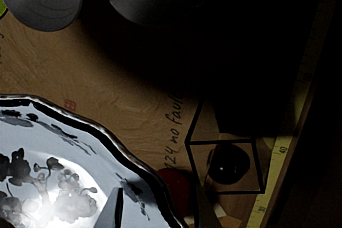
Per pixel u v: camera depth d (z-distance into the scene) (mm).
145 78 574
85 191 319
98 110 619
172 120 598
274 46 511
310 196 1749
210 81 554
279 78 530
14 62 611
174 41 538
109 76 586
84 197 320
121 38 553
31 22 441
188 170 635
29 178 323
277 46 510
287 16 489
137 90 586
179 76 561
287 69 522
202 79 555
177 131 605
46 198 324
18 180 325
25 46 593
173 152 625
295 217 1823
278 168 597
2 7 460
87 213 322
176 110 588
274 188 617
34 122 289
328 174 1675
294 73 522
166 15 396
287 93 538
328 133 1585
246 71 536
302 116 549
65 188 321
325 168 1665
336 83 1480
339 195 1714
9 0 434
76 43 572
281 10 488
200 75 553
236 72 540
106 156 277
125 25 542
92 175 316
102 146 271
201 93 566
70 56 584
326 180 1692
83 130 269
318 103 1534
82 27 558
